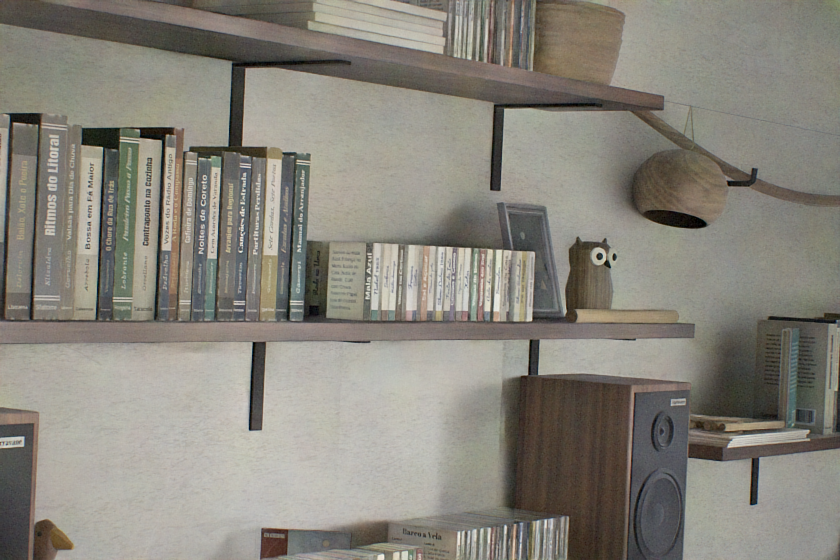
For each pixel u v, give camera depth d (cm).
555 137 344.1
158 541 270.0
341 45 259.1
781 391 376.8
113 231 232.2
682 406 332.9
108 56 258.6
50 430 253.4
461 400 325.2
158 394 268.7
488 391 331.2
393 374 310.2
